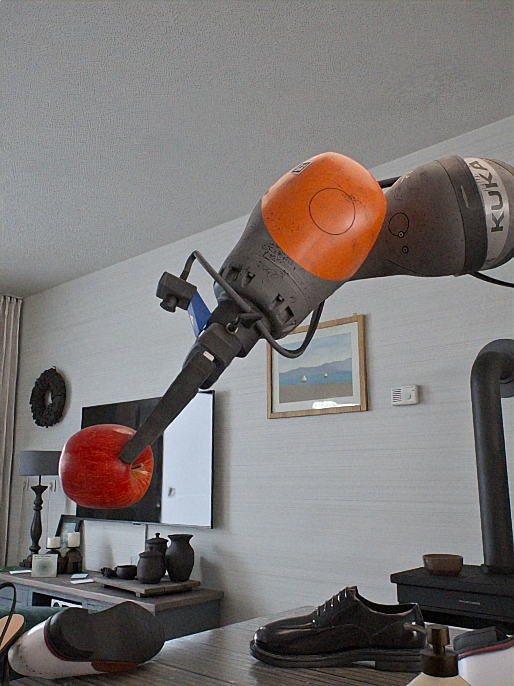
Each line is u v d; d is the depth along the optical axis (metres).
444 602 1.944
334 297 2.994
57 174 3.019
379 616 1.022
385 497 2.645
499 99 2.435
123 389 3.990
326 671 0.997
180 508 3.373
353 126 2.618
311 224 0.614
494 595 1.850
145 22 2.016
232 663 1.042
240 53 2.165
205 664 1.037
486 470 2.133
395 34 2.075
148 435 0.530
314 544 2.842
